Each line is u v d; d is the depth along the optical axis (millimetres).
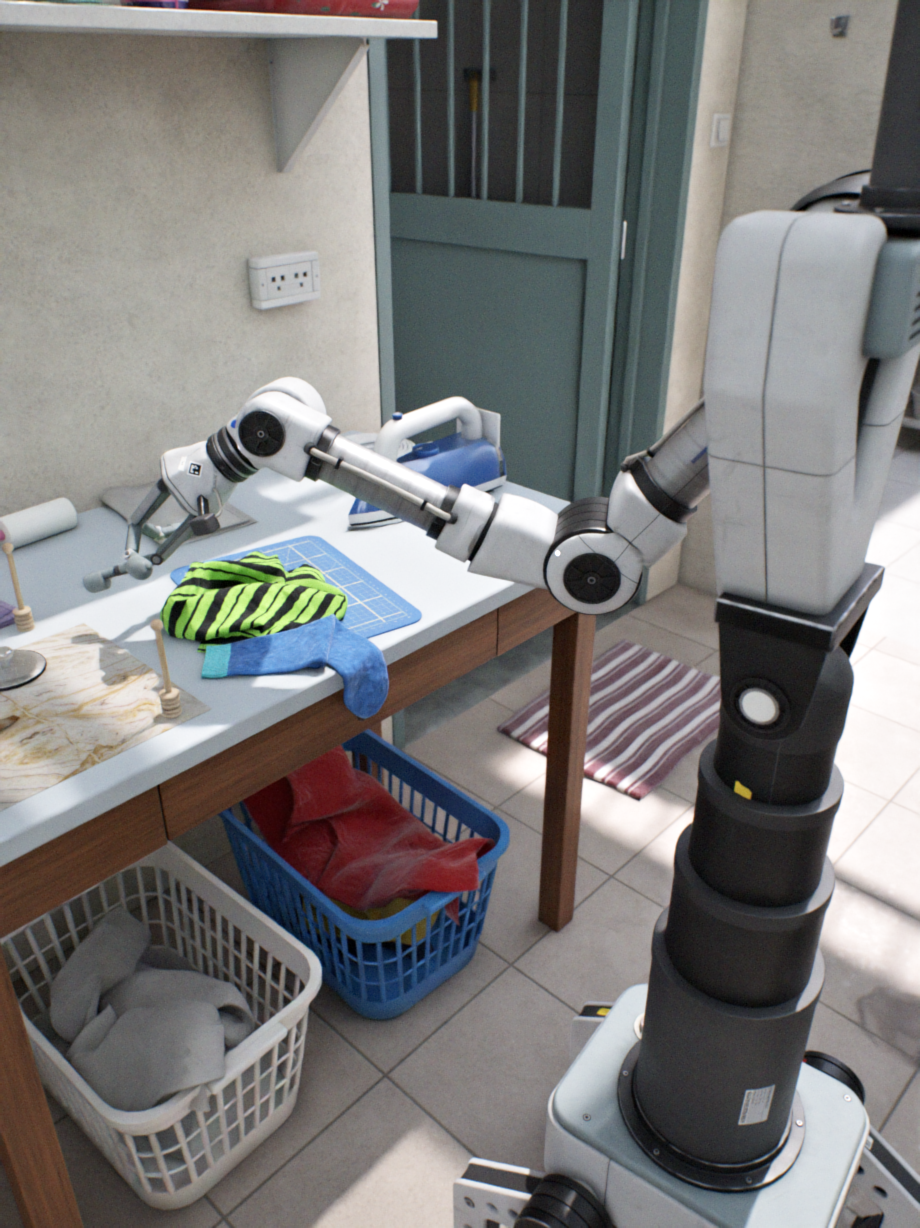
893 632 2806
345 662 1118
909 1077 1576
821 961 968
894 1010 1685
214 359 1611
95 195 1388
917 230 628
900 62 600
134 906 1877
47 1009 1608
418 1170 1439
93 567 1337
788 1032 931
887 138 619
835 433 632
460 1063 1592
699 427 929
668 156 2386
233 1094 1539
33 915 962
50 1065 1376
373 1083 1560
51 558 1360
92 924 1632
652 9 2291
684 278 2537
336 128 1636
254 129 1530
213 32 1205
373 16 1350
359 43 1385
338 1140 1478
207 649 1139
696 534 2956
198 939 1645
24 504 1459
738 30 2355
